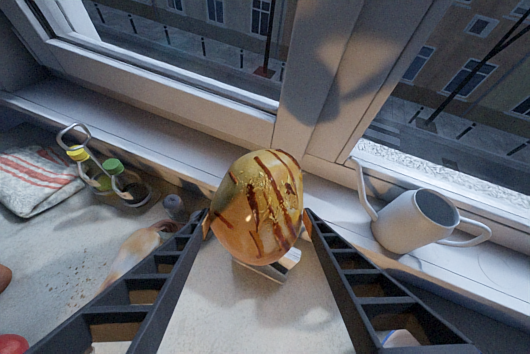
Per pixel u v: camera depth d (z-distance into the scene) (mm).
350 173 404
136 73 390
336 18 216
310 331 380
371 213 366
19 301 352
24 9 377
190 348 345
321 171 431
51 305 355
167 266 108
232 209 136
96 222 447
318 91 283
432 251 375
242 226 137
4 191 429
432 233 289
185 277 106
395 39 226
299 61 262
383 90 272
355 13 207
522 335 423
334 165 404
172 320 364
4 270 358
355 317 79
